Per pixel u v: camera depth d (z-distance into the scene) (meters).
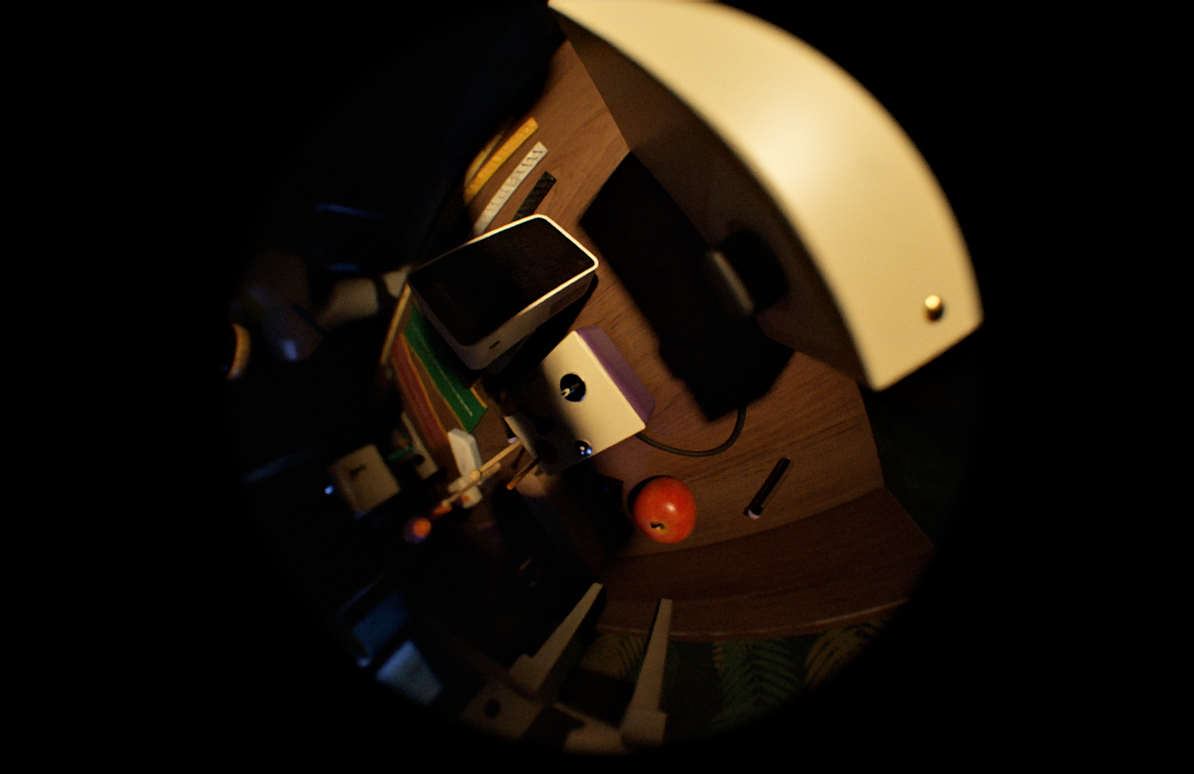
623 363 0.204
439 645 0.443
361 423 1.561
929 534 0.105
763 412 0.190
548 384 0.197
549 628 0.268
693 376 0.207
